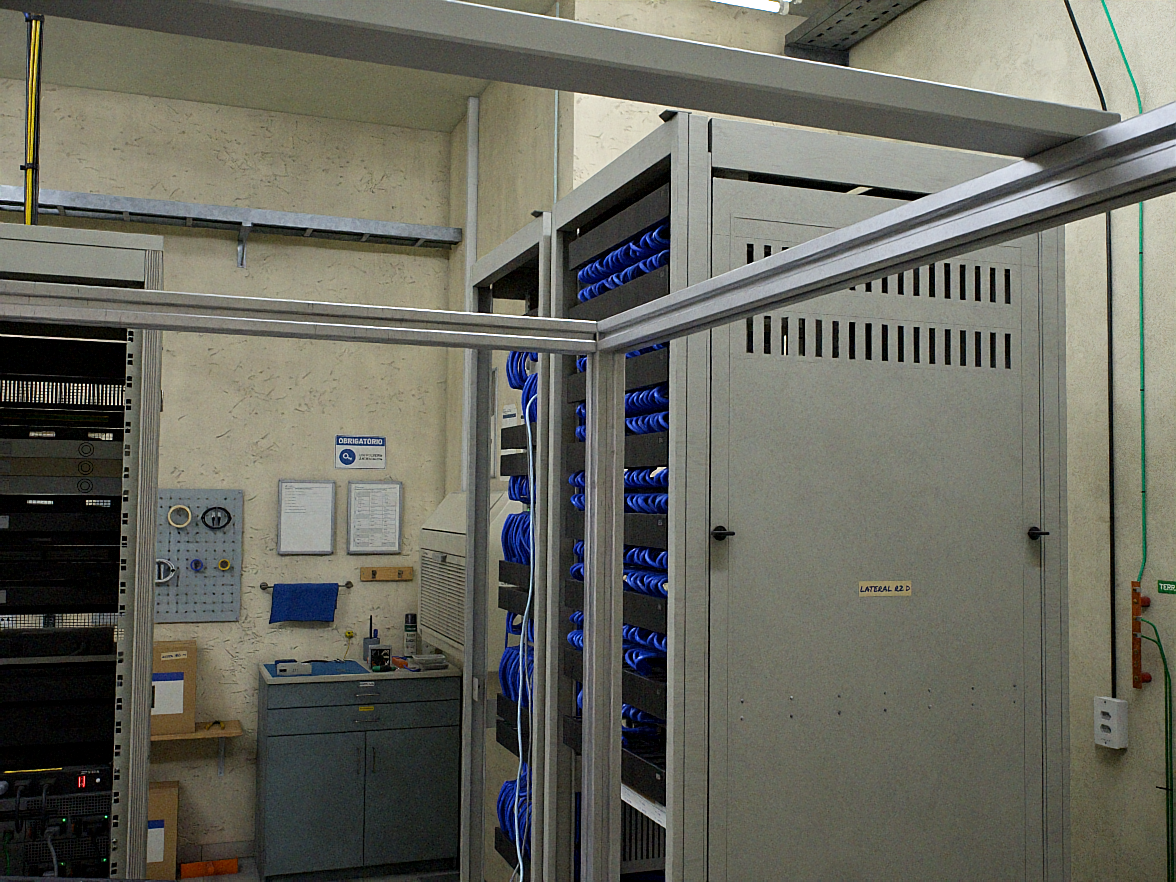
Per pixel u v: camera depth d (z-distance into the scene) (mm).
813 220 1651
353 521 5288
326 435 5283
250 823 5095
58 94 4950
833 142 1668
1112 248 2957
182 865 4783
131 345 2248
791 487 1619
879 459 1672
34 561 2983
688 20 4006
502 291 2672
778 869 1587
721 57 472
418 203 5480
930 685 1686
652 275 1684
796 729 1606
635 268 1757
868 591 1656
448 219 5528
